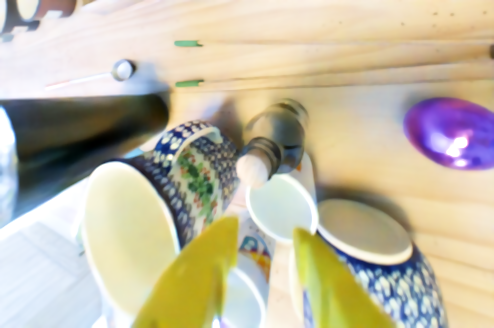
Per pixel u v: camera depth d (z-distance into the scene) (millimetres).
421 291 92
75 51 351
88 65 332
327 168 164
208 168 139
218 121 213
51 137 131
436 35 132
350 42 144
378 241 112
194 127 137
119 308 111
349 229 122
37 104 140
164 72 250
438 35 132
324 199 165
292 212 140
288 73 178
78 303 1748
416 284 94
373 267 99
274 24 184
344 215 135
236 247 52
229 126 207
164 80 250
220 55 211
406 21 139
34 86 434
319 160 167
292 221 133
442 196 132
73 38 354
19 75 474
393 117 143
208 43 202
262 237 171
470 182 125
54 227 2362
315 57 167
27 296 1639
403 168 141
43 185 126
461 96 127
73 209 359
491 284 122
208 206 122
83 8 276
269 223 132
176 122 241
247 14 196
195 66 227
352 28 155
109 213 139
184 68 234
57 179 133
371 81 149
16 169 113
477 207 124
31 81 441
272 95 185
